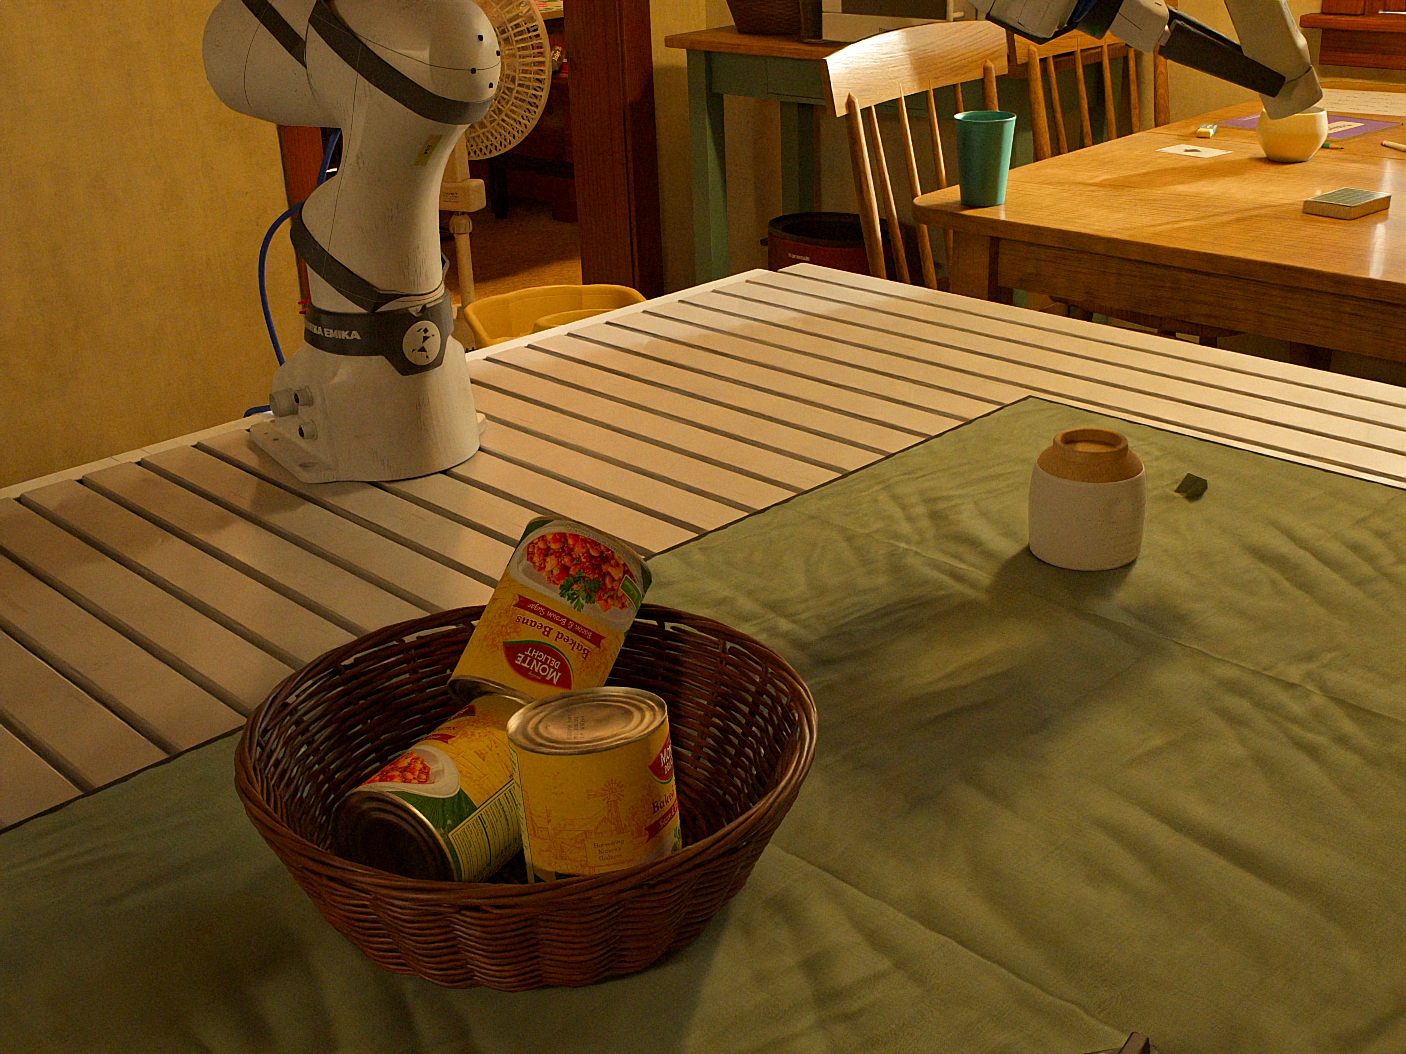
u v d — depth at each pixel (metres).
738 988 0.757
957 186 2.207
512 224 5.480
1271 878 0.818
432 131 1.258
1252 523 1.217
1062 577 1.145
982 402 1.490
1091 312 2.890
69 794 0.936
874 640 1.069
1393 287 1.701
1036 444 1.385
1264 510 1.239
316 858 0.711
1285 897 0.804
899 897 0.815
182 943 0.804
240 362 3.303
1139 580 1.136
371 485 1.379
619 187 3.947
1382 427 1.392
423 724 0.918
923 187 3.665
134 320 3.117
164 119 3.057
